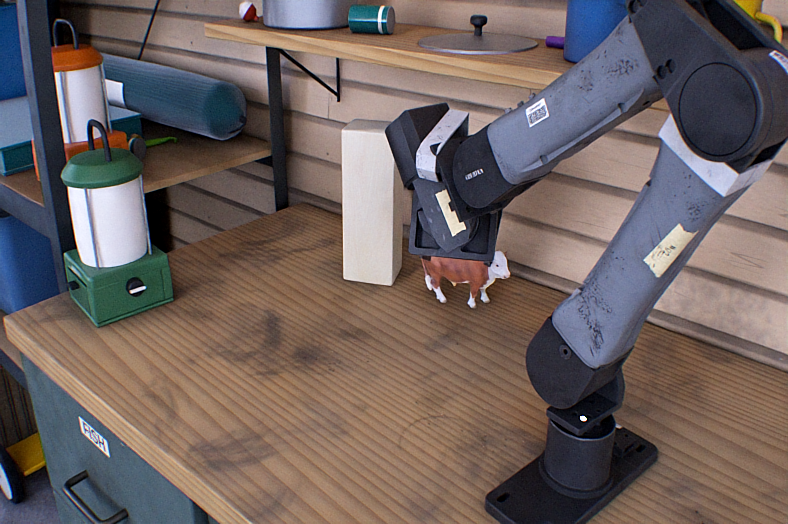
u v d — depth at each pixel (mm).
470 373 837
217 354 874
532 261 1048
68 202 1019
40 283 1457
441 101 1086
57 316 959
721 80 431
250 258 1125
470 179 661
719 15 502
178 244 1737
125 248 934
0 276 1449
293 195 1388
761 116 416
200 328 930
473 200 665
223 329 928
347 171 991
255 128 1402
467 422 755
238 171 1490
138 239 948
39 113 953
